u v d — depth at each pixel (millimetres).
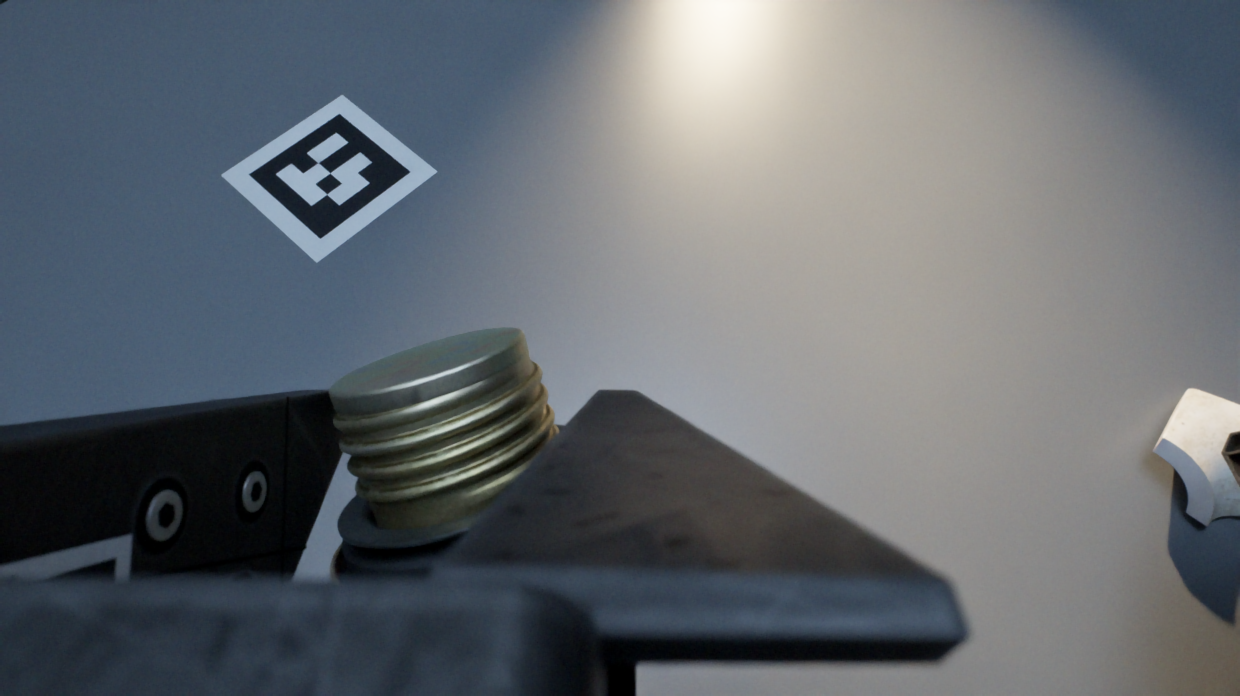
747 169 467
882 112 493
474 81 494
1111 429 394
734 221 448
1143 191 469
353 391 108
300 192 447
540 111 484
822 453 382
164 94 479
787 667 335
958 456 384
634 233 442
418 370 111
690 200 454
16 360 391
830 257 438
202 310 408
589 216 446
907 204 458
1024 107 499
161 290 413
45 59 489
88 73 484
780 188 461
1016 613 349
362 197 447
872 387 400
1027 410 397
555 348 405
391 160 460
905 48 522
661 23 526
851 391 399
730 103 493
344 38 508
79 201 438
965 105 499
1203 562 363
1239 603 355
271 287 416
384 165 458
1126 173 475
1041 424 394
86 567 68
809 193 460
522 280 424
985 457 384
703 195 456
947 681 335
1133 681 338
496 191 452
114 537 72
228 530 92
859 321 419
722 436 384
